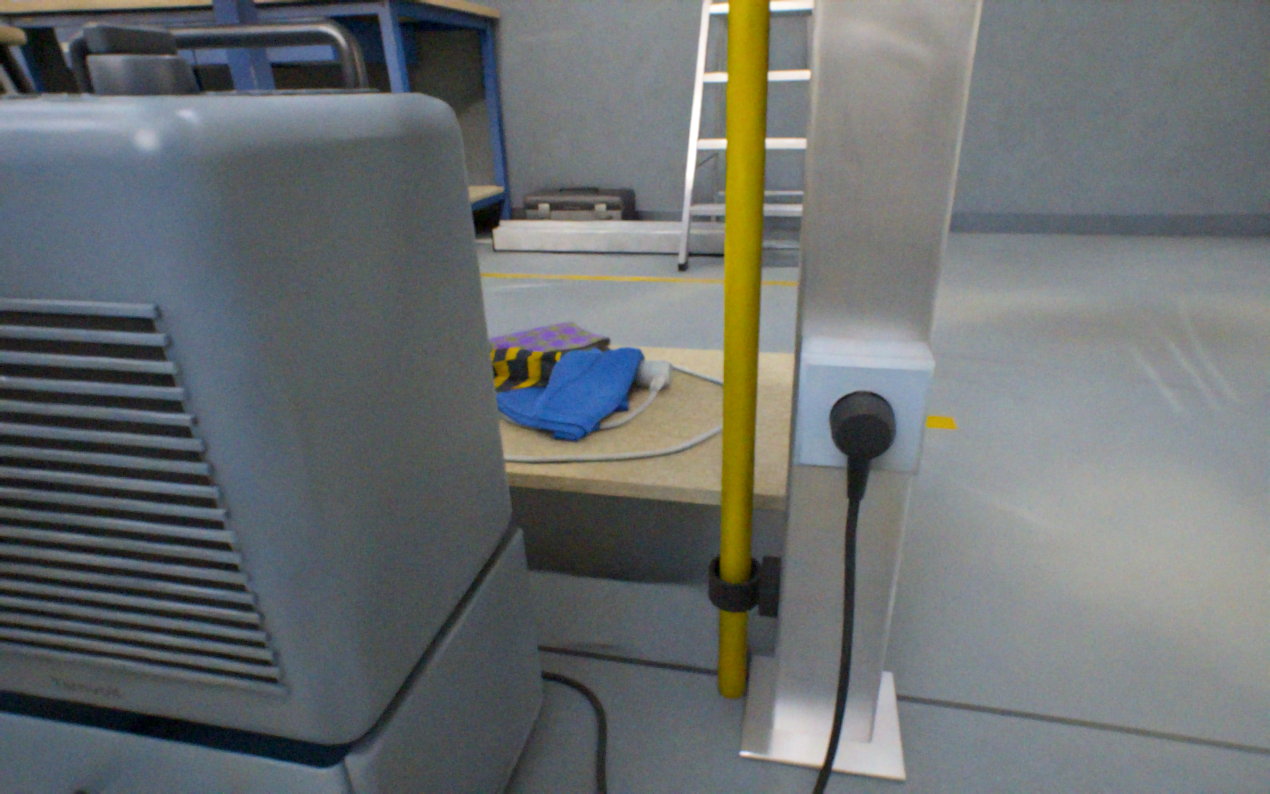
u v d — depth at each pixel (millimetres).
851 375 431
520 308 1894
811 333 468
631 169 2851
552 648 735
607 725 644
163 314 270
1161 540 876
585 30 2669
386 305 366
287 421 302
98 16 2258
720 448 762
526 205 2672
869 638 563
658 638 745
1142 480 1007
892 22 385
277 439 299
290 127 294
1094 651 710
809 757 600
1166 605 769
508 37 2738
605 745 617
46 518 332
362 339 347
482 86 2838
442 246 418
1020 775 586
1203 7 2258
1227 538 877
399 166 369
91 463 310
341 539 341
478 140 2934
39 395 302
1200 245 2373
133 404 293
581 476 715
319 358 317
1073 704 650
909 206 422
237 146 266
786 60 2568
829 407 442
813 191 430
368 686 371
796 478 516
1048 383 1337
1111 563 837
